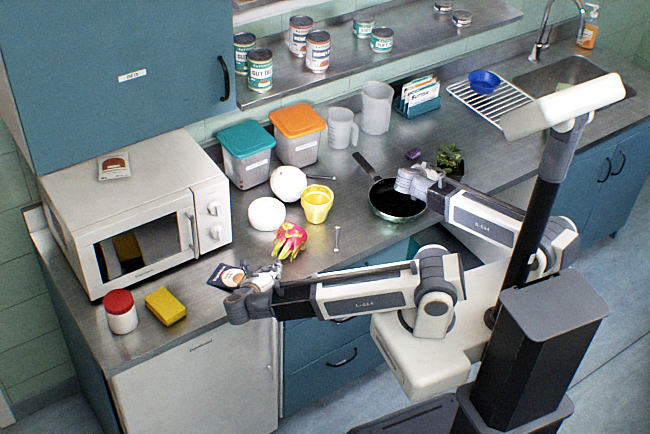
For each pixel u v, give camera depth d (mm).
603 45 3633
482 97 2937
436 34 2480
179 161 2114
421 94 2778
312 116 2480
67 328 2355
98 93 1702
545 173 1478
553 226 1844
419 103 2789
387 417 2604
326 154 2609
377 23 2509
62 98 1653
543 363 1613
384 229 2350
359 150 2637
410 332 1801
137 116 1810
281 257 2188
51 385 2761
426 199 2066
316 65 2241
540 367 1621
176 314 2009
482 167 2611
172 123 1889
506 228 1886
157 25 1684
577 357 1677
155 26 1683
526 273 1687
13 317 2438
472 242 3394
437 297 1668
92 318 2021
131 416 2148
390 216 2331
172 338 1990
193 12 1720
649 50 3807
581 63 3249
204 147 2454
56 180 2024
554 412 1854
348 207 2415
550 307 1597
